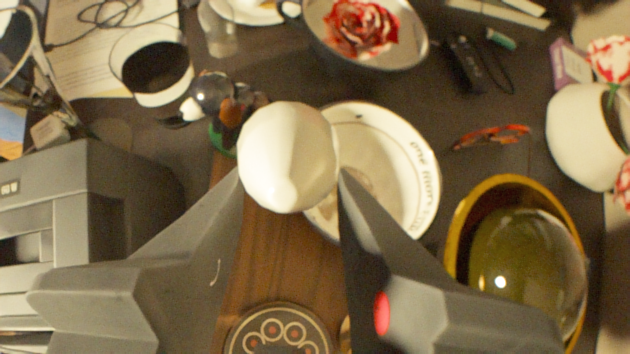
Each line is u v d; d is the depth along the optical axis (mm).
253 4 273
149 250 81
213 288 97
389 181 257
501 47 161
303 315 327
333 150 63
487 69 186
